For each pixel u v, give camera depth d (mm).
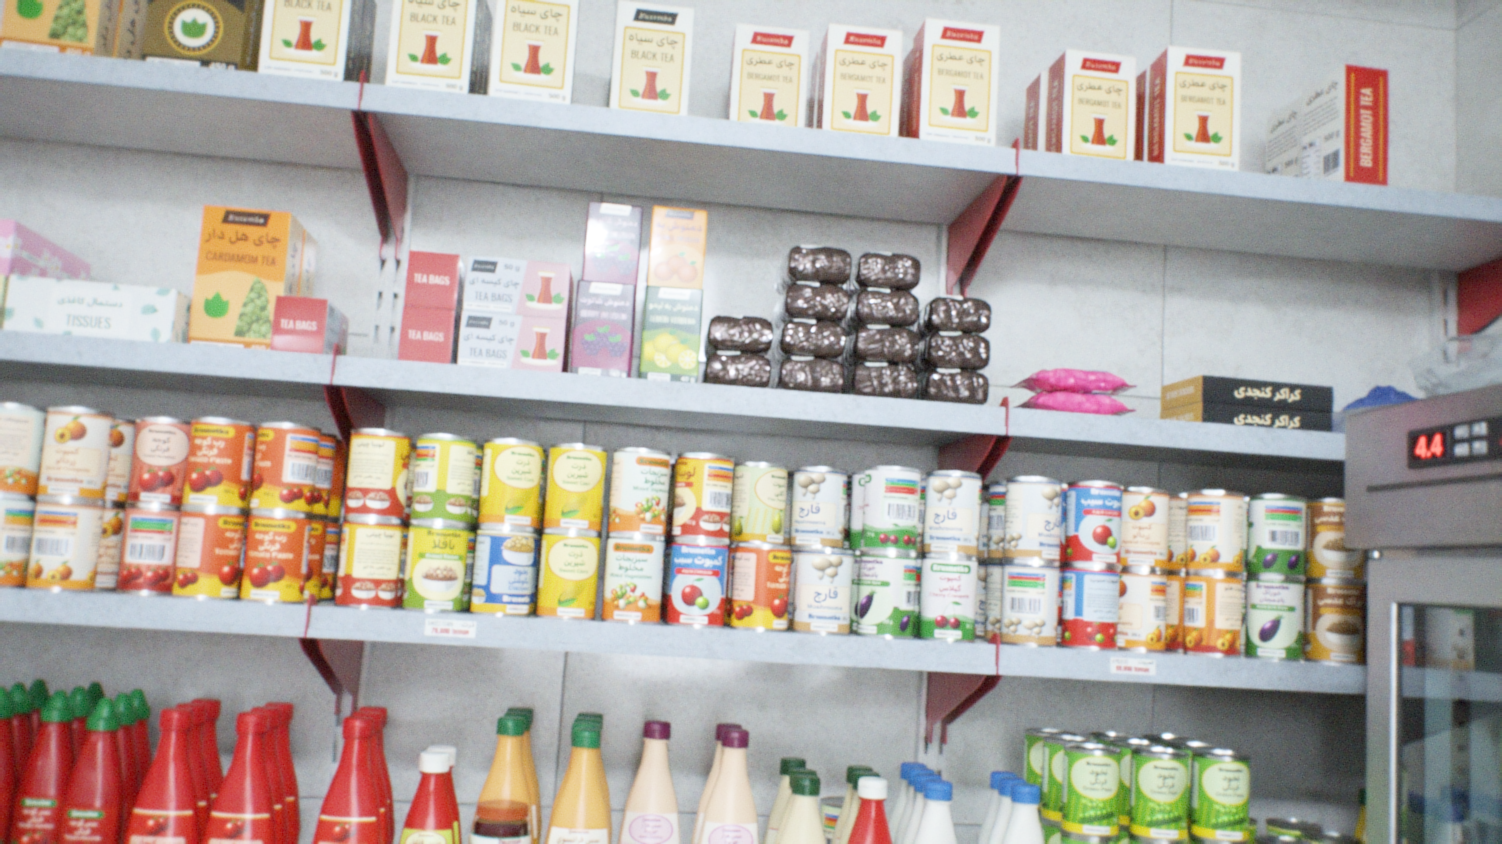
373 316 1868
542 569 1605
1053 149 1806
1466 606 1260
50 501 1519
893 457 1964
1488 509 1238
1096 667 1636
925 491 1735
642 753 1872
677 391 1611
